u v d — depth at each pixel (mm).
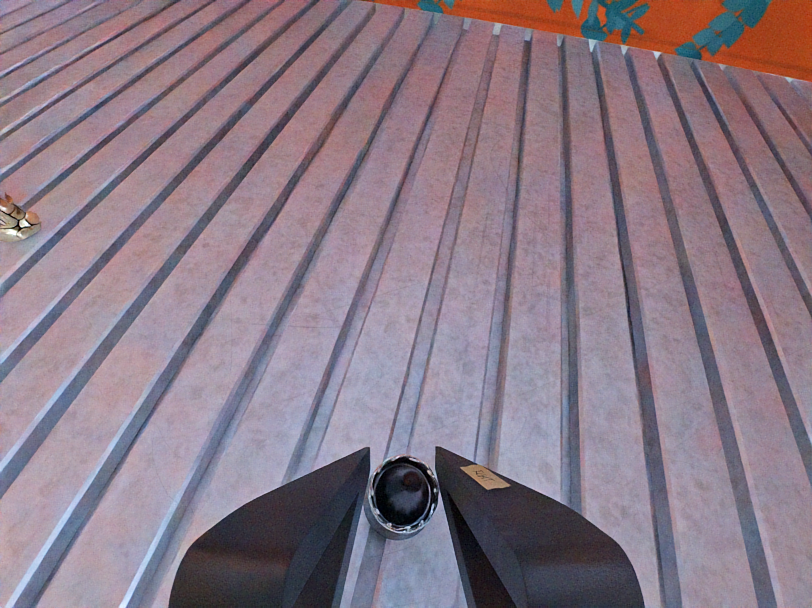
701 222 250
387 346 183
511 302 203
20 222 202
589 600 56
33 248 204
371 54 364
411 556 135
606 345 190
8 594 121
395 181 254
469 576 91
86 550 129
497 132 297
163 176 244
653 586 133
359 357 178
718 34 387
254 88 314
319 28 397
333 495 87
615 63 388
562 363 196
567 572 58
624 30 406
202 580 58
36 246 206
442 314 195
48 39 349
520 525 70
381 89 325
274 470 148
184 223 221
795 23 363
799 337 200
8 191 228
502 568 67
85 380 172
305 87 322
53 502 137
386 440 157
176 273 200
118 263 202
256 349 179
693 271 225
